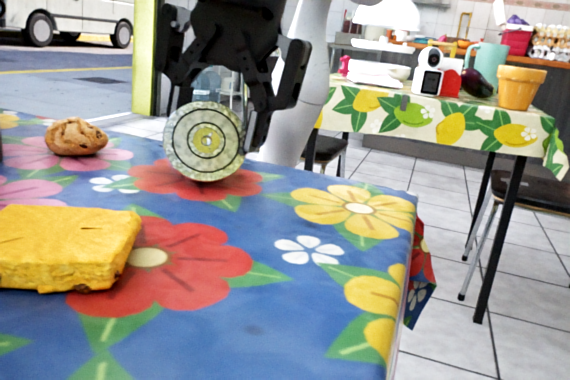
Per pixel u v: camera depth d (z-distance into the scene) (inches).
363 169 139.70
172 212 14.09
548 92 148.47
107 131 22.46
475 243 94.99
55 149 17.71
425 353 58.21
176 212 14.13
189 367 7.88
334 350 8.80
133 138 21.83
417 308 22.28
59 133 17.55
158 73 169.59
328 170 133.67
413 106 60.20
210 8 15.85
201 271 10.97
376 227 15.03
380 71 75.68
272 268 11.55
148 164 18.32
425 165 154.81
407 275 15.36
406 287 16.17
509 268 85.51
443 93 65.40
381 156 159.22
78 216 11.14
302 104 27.44
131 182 16.13
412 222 16.13
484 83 66.96
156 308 9.36
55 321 8.58
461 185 136.49
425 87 61.18
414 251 20.18
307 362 8.38
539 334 65.66
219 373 7.84
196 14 16.07
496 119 57.73
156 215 13.73
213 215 14.27
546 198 65.69
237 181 17.71
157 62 16.83
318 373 8.14
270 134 28.98
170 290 10.04
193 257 11.57
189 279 10.56
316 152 74.92
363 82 66.14
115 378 7.44
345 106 62.48
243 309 9.71
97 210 11.58
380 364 8.62
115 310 9.12
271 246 12.72
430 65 60.93
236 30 15.33
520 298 75.07
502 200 67.21
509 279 81.16
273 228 13.91
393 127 61.45
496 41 227.59
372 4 25.43
